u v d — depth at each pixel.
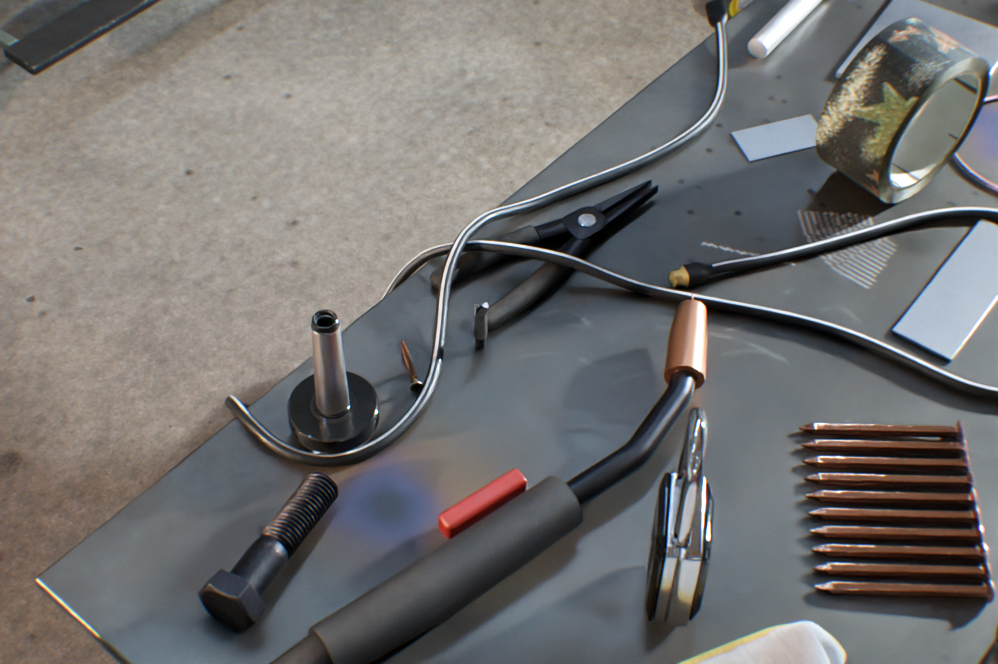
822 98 1.027
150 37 2.458
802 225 0.944
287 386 0.856
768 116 1.014
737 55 1.058
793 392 0.855
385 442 0.822
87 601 0.762
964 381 0.851
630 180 0.972
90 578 0.771
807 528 0.793
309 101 2.352
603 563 0.778
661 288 0.898
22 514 1.833
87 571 0.774
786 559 0.780
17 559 1.790
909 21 0.919
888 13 1.083
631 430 0.836
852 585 0.764
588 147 0.993
